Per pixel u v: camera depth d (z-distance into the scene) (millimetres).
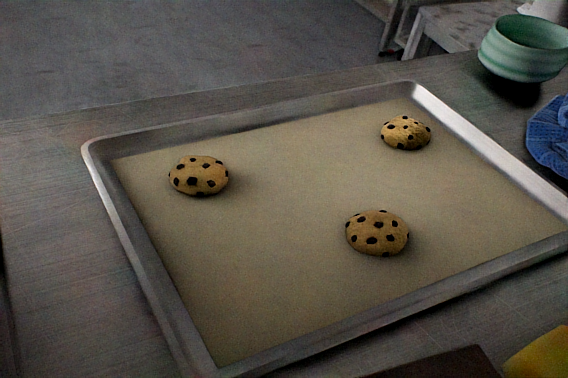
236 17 2690
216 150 559
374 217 472
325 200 518
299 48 2508
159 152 547
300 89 673
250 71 2306
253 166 545
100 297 415
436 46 2665
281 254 461
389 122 599
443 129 630
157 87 2142
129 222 473
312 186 531
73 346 383
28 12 2513
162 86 2151
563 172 575
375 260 466
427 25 1162
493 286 462
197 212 489
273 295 428
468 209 528
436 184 552
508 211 532
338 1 2967
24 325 391
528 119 672
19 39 2319
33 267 430
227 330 400
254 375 358
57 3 2613
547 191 547
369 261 465
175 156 545
